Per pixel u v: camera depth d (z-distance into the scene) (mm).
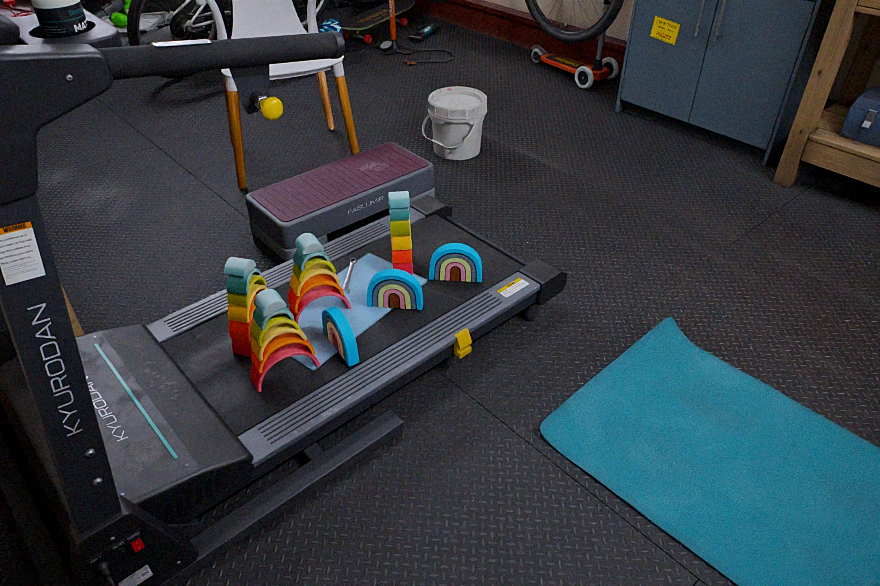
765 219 2519
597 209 2582
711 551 1447
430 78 3687
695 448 1666
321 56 1046
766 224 2489
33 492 1588
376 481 1605
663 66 3004
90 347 1676
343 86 2623
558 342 1987
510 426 1735
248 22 2753
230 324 1713
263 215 2221
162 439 1444
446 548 1465
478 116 2799
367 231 2206
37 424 1459
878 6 2209
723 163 2873
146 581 1321
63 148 3037
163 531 1292
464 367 1907
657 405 1778
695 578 1407
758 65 2686
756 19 2618
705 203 2612
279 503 1506
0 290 881
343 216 2286
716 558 1434
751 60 2699
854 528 1489
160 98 3492
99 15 4319
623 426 1724
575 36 3303
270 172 2841
